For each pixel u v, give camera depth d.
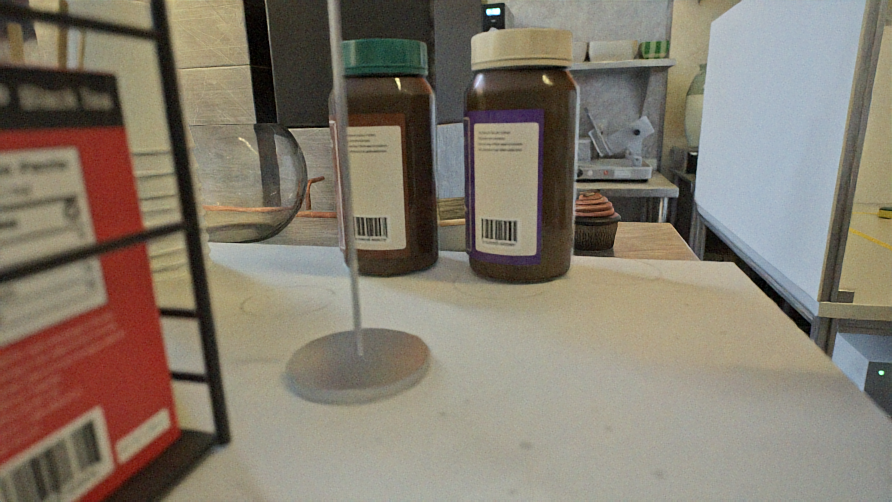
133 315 0.174
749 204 1.526
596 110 2.933
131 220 0.172
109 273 0.164
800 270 1.154
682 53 2.761
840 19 1.017
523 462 0.190
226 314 0.344
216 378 0.192
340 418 0.221
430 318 0.328
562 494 0.174
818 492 0.171
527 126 0.353
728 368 0.254
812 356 0.264
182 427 0.204
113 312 0.166
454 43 0.867
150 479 0.175
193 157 0.439
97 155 0.159
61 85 0.147
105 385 0.164
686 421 0.212
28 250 0.139
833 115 1.030
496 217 0.375
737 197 1.647
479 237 0.389
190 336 0.310
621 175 2.402
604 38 2.832
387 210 0.395
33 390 0.142
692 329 0.301
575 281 0.391
